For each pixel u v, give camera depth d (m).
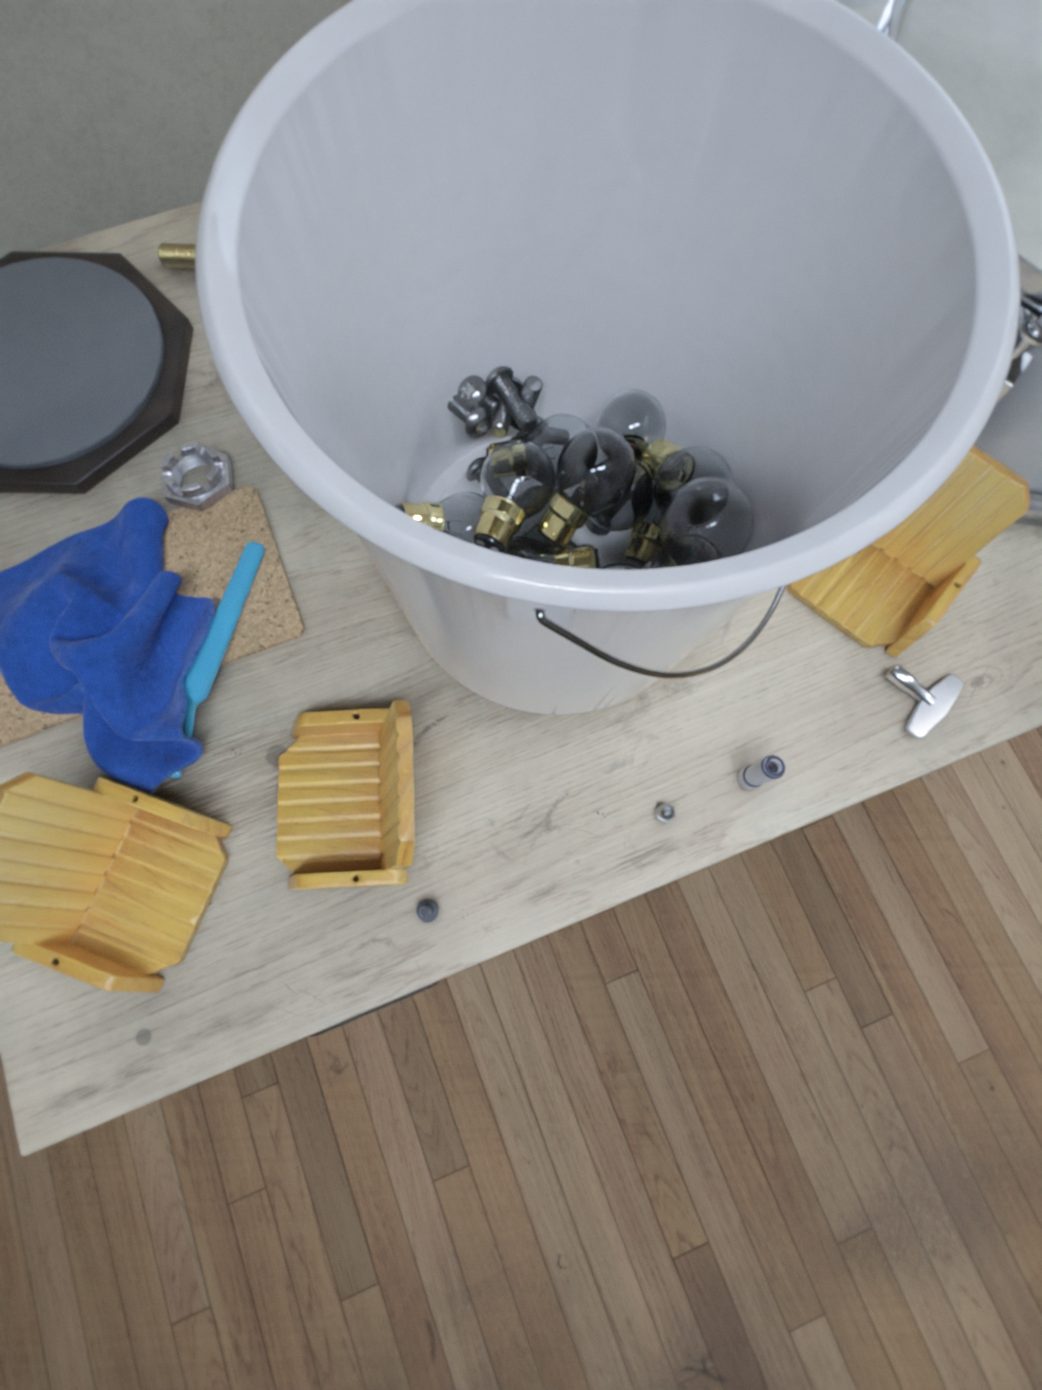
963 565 0.460
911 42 0.414
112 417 0.502
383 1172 1.051
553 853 0.444
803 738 0.464
